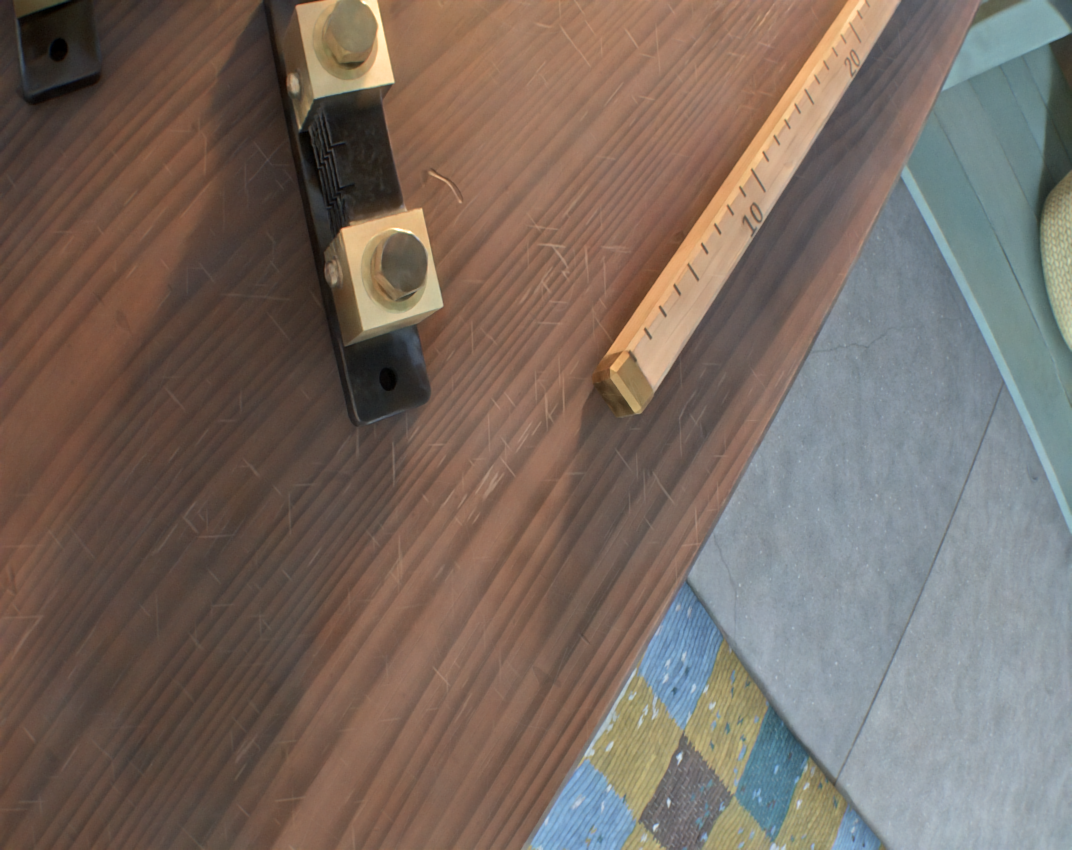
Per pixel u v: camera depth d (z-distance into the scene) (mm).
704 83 363
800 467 1337
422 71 305
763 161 352
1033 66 1419
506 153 318
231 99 274
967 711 1515
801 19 393
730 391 359
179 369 263
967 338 1557
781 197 379
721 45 369
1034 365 1339
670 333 325
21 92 242
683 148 355
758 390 366
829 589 1354
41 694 238
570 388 325
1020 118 1376
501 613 309
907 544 1446
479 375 309
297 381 280
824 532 1354
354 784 282
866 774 1381
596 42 339
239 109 275
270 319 277
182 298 265
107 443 252
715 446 354
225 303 271
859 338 1413
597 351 331
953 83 1054
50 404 244
